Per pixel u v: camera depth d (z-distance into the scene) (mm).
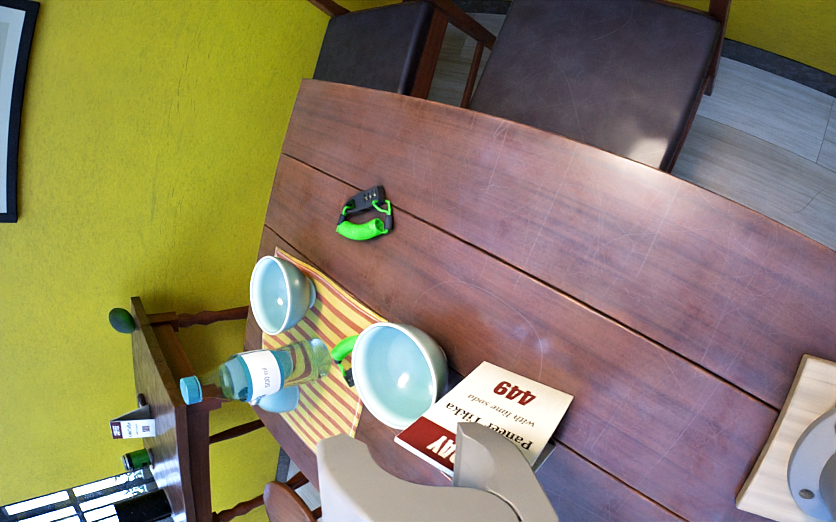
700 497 238
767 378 213
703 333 247
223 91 949
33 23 460
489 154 359
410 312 427
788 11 437
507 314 354
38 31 487
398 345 408
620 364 289
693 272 252
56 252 732
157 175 904
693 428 248
